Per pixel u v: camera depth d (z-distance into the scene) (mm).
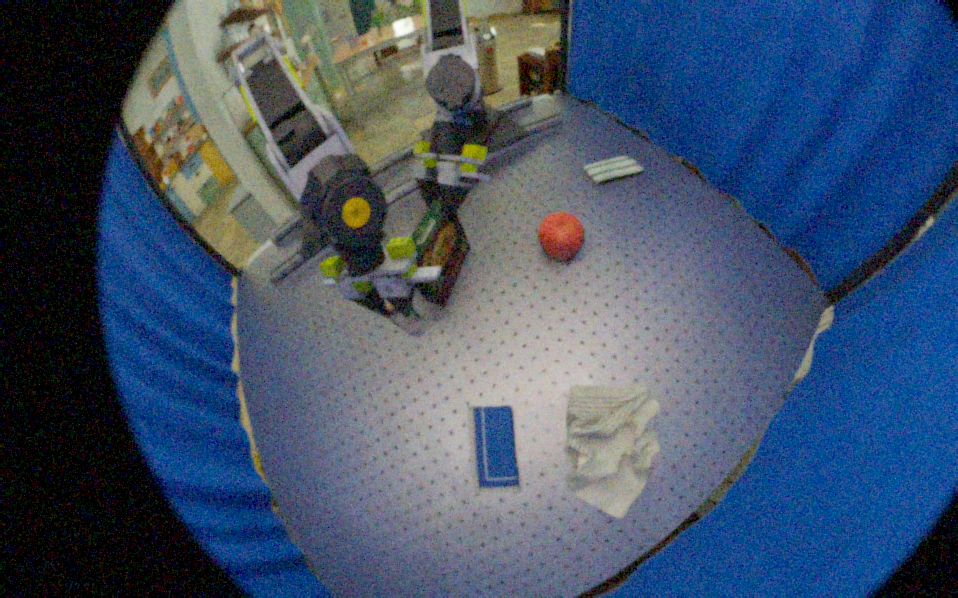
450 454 332
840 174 348
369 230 219
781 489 198
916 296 173
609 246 539
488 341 434
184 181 1177
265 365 357
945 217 140
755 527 172
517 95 2444
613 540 262
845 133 307
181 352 159
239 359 346
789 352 414
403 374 394
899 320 198
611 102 791
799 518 129
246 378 327
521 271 506
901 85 144
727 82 469
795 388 365
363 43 1726
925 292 154
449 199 382
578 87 841
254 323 403
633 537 263
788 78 343
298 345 396
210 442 135
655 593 152
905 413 94
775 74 355
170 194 1000
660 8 455
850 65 217
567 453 327
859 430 150
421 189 424
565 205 594
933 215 493
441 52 302
